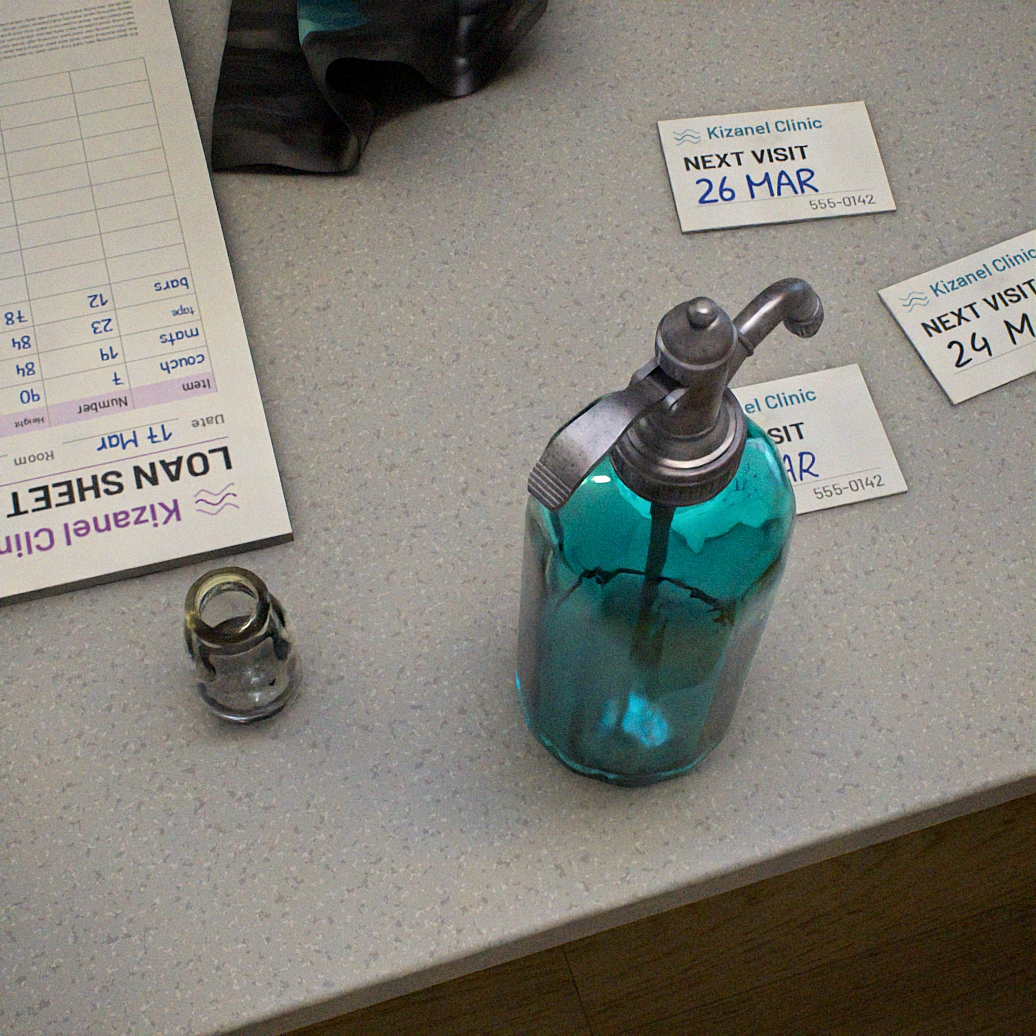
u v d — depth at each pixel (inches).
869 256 26.11
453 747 22.38
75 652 22.91
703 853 21.78
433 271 25.86
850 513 24.06
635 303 25.65
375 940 21.20
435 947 21.18
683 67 27.79
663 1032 49.20
